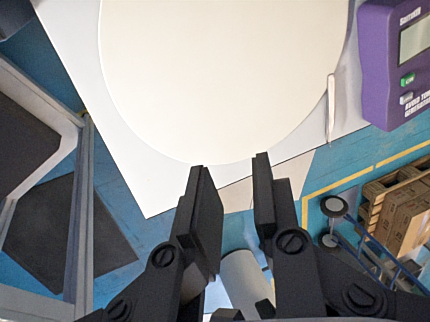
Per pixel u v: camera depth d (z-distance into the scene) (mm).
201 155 343
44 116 963
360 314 66
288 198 103
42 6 215
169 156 328
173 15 248
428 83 352
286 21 287
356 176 2088
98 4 227
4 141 866
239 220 1885
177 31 256
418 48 310
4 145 873
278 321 55
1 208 1035
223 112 321
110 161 1314
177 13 248
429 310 65
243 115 332
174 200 371
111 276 1750
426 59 327
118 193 1427
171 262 92
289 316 66
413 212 1946
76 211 698
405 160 2210
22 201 1264
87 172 838
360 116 409
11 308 392
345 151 1881
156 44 256
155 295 82
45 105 945
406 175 2165
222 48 280
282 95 336
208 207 115
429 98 365
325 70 338
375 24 295
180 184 360
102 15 229
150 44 254
